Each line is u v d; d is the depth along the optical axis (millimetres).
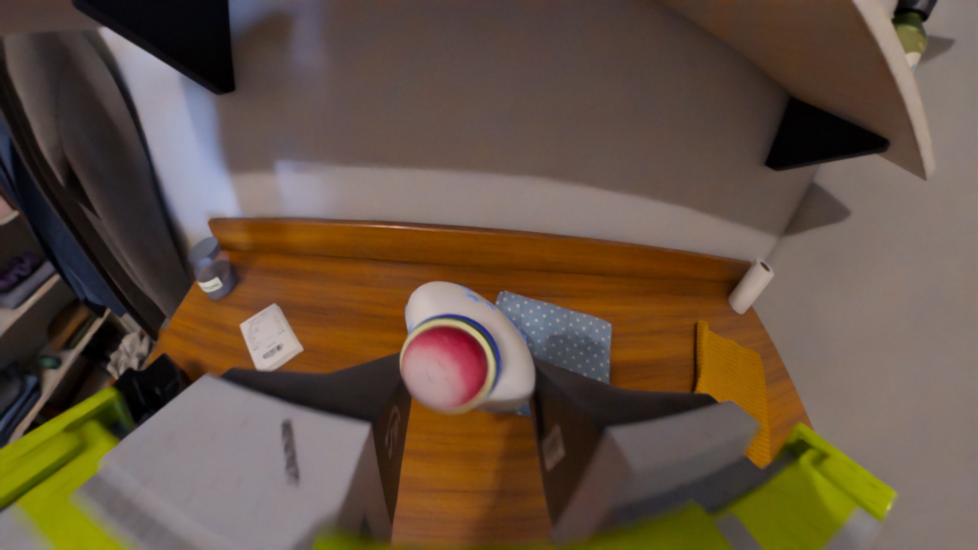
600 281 420
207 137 254
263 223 347
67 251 166
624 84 252
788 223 365
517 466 221
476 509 187
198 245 271
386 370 69
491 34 224
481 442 237
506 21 214
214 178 299
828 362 236
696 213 366
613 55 231
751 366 305
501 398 67
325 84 246
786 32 83
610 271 425
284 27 187
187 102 209
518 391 69
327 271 373
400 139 301
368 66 239
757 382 279
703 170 316
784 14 67
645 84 248
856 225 197
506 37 226
